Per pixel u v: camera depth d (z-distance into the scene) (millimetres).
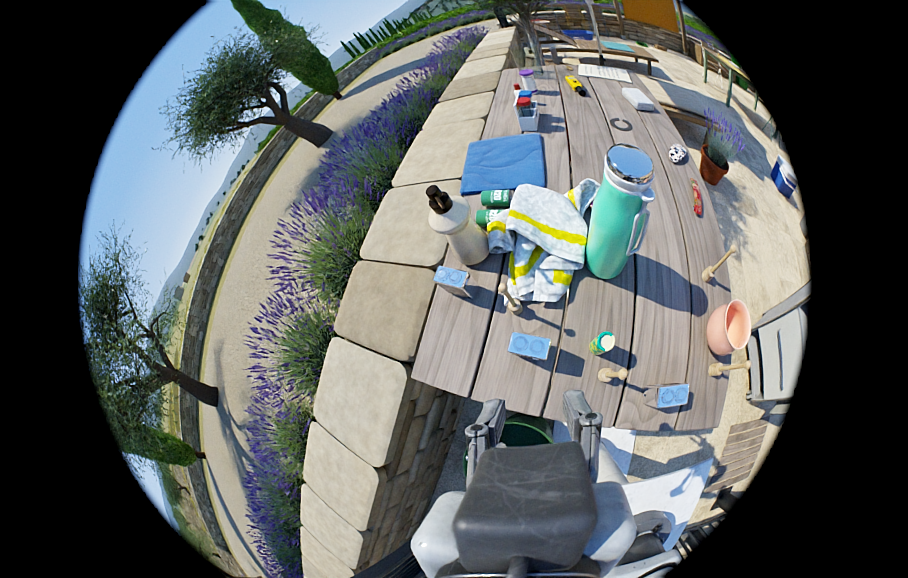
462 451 1042
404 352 705
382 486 589
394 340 736
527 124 488
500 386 336
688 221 262
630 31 1486
